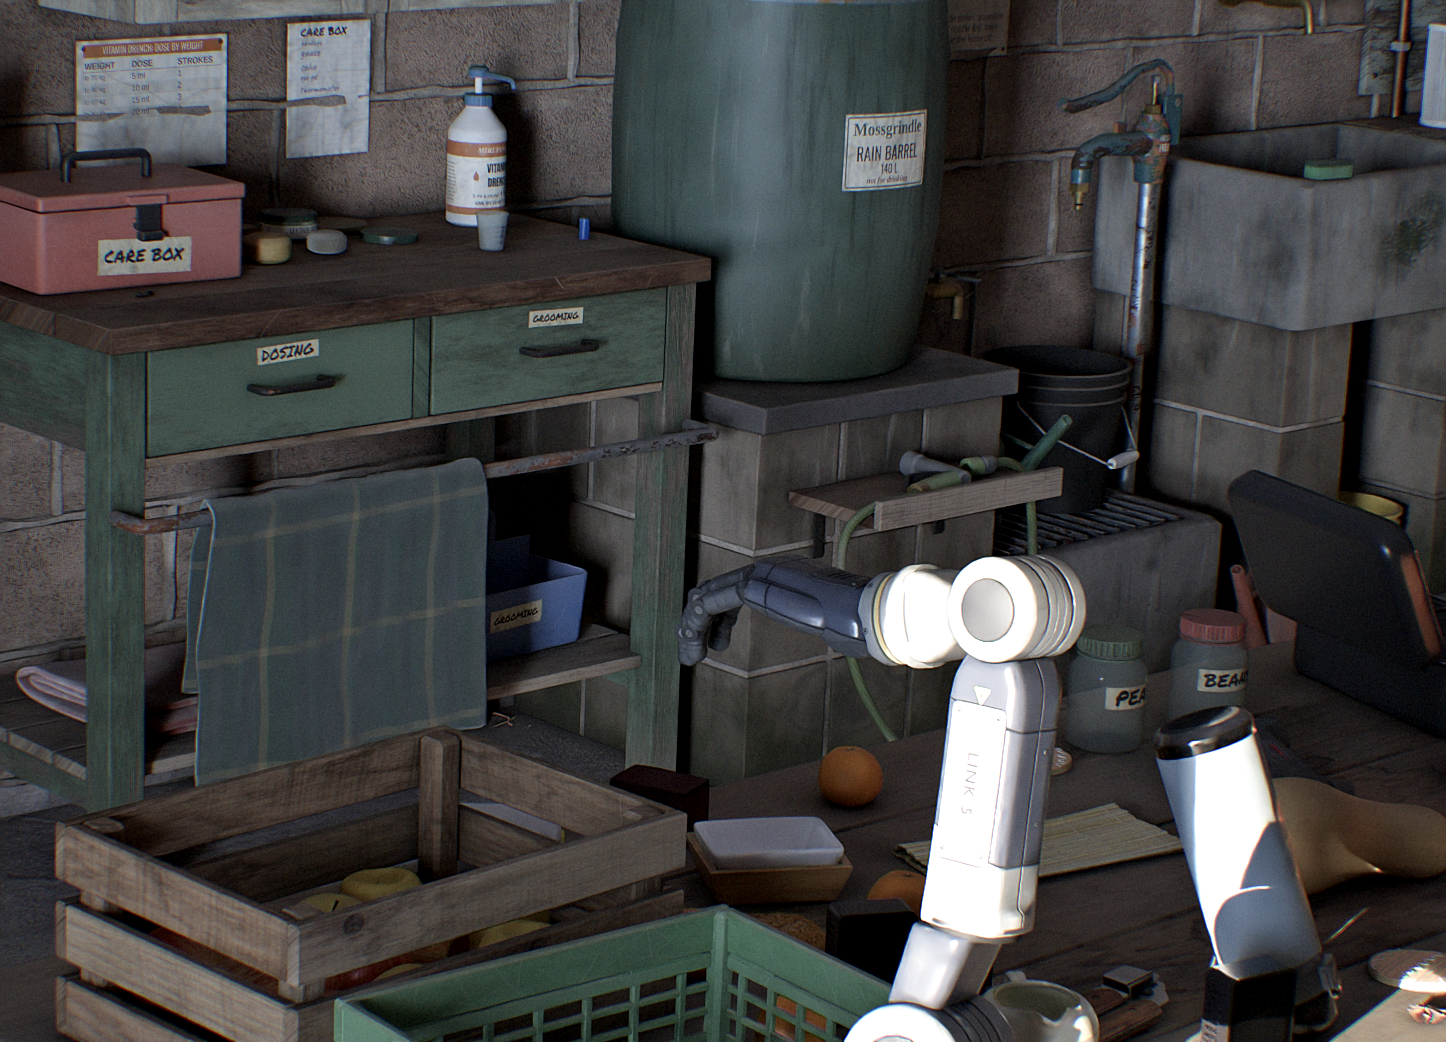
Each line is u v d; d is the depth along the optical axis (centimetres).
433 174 567.7
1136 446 655.5
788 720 564.5
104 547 474.3
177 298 487.3
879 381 566.6
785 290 554.1
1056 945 286.8
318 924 238.5
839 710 572.2
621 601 576.1
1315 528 344.4
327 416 494.1
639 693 552.4
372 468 570.9
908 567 221.5
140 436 473.1
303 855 272.7
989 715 215.8
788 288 554.0
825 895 293.6
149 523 468.3
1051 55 663.8
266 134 543.6
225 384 480.8
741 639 555.6
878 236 556.1
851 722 574.9
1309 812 296.2
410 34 558.6
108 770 481.6
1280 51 711.1
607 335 527.3
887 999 241.5
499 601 540.1
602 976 249.1
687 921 253.2
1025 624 213.5
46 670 512.9
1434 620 339.8
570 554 584.1
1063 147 671.7
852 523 537.5
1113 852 306.8
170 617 549.9
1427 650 340.2
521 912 252.7
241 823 267.4
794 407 547.1
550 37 578.5
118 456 471.3
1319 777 320.3
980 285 663.9
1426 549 697.4
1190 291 663.3
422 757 279.0
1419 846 302.8
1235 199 652.3
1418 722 348.1
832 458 558.4
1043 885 300.5
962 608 216.0
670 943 252.6
